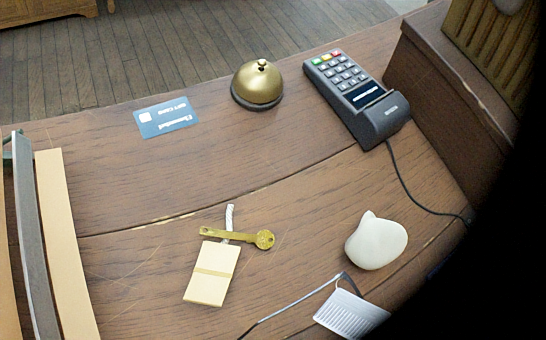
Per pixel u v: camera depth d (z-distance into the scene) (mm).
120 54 1976
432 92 400
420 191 340
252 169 441
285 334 236
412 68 445
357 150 430
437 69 389
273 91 507
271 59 1841
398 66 479
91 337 226
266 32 2017
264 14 2150
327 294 267
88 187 440
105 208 413
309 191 396
